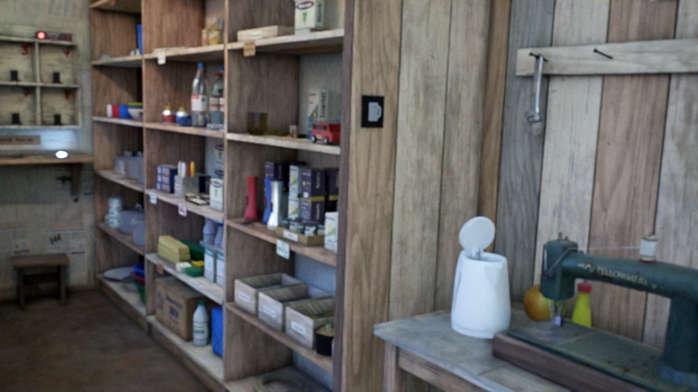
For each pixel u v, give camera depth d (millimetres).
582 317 1507
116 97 4049
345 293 1642
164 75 3244
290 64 2591
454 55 1736
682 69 1359
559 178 1648
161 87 3243
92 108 3987
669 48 1379
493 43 1798
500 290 1465
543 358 1253
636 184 1480
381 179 1644
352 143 1581
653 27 1427
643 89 1454
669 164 1415
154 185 3292
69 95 3916
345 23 1572
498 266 1462
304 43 2081
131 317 3650
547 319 1428
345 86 1587
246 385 2580
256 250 2615
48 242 3970
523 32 1713
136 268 3512
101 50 3956
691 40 1341
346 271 1633
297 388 2480
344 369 1666
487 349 1400
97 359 3063
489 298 1457
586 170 1584
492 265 1457
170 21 3225
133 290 3782
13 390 2712
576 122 1599
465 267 1487
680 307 1106
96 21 3916
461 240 1539
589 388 1173
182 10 3254
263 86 2531
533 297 1565
